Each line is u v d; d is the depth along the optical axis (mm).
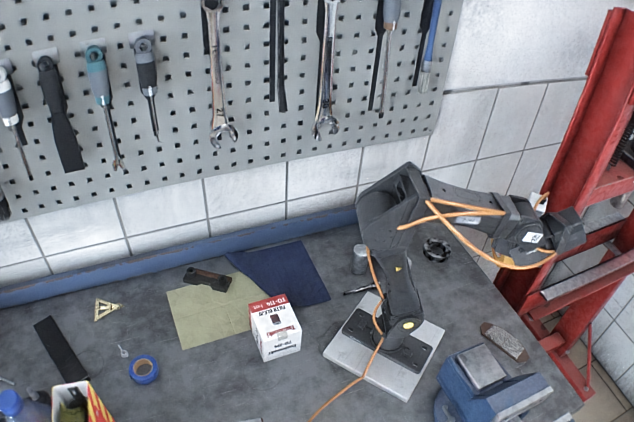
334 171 1166
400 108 1079
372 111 1055
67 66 732
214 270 1131
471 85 1142
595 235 1437
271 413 874
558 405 890
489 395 743
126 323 1004
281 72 842
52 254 1006
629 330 1746
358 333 987
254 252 1178
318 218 1202
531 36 1100
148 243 1096
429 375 946
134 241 1075
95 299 1046
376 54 953
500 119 1267
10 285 982
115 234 1039
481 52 1079
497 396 730
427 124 1147
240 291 1086
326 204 1236
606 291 1611
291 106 966
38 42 683
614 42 821
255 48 848
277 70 845
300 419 867
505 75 1161
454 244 1230
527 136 1367
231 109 918
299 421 864
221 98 854
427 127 1154
